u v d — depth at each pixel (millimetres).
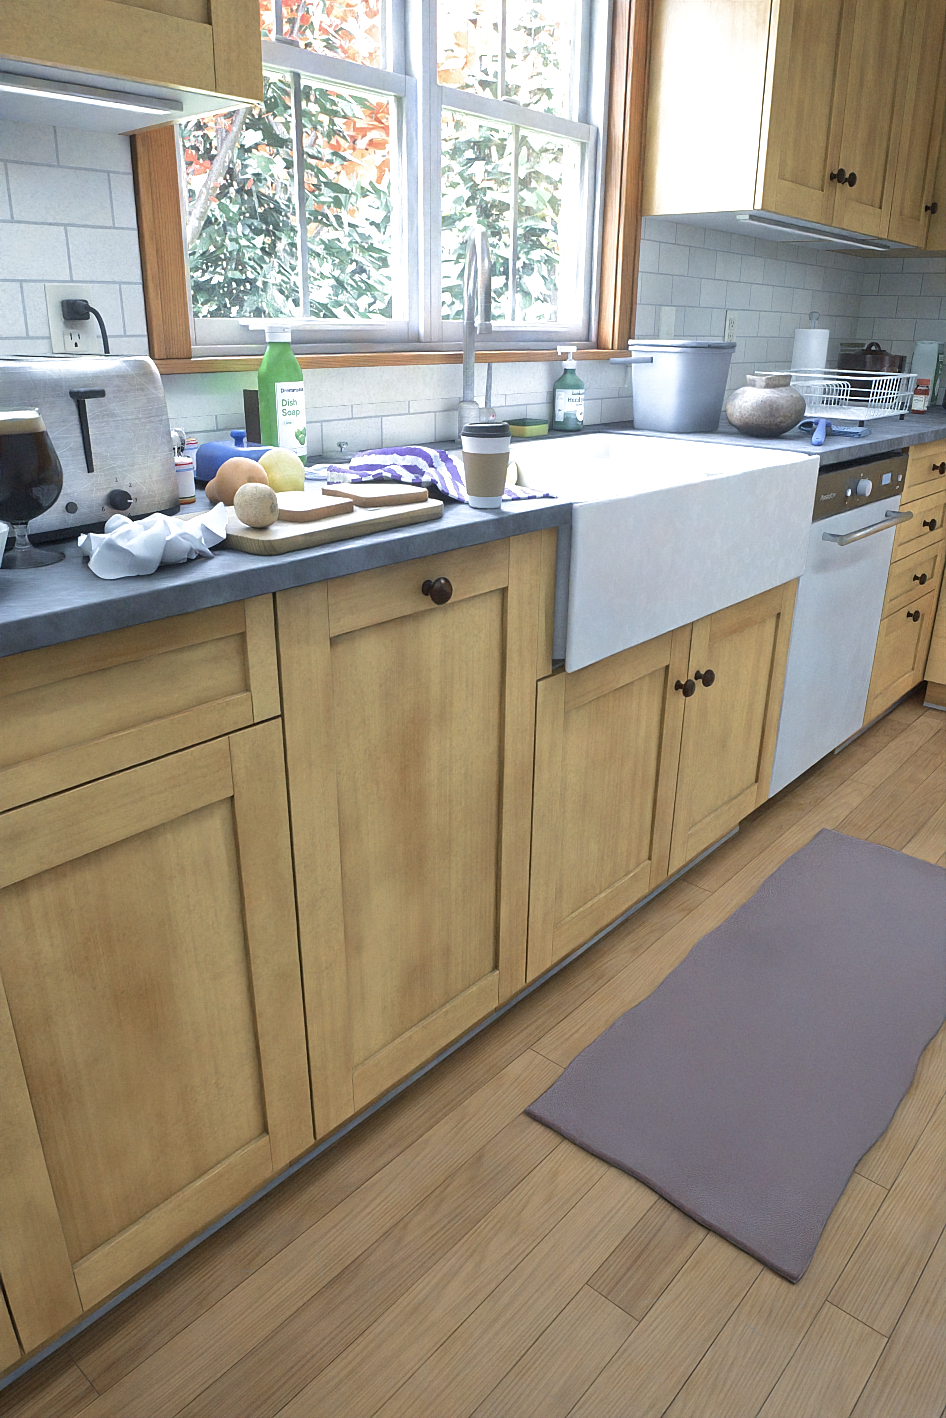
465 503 1300
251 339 1658
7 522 992
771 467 1755
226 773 1018
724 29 2028
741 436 2169
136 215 1388
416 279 1905
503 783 1415
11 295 1281
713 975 1805
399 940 1334
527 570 1324
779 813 2425
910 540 2607
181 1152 1119
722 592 1731
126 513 1096
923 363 3170
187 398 1533
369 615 1118
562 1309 1183
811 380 2878
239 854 1062
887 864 2185
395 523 1134
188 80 1065
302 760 1096
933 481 2622
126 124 1262
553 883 1599
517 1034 1658
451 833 1361
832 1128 1454
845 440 2140
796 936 1923
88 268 1350
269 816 1080
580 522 1339
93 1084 997
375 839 1240
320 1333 1148
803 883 2108
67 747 878
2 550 845
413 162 1821
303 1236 1276
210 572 930
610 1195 1346
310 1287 1206
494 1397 1079
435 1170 1384
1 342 1288
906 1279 1219
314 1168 1384
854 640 2439
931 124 2718
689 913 2009
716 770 2008
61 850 891
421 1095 1522
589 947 1894
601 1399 1078
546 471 1832
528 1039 1646
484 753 1372
